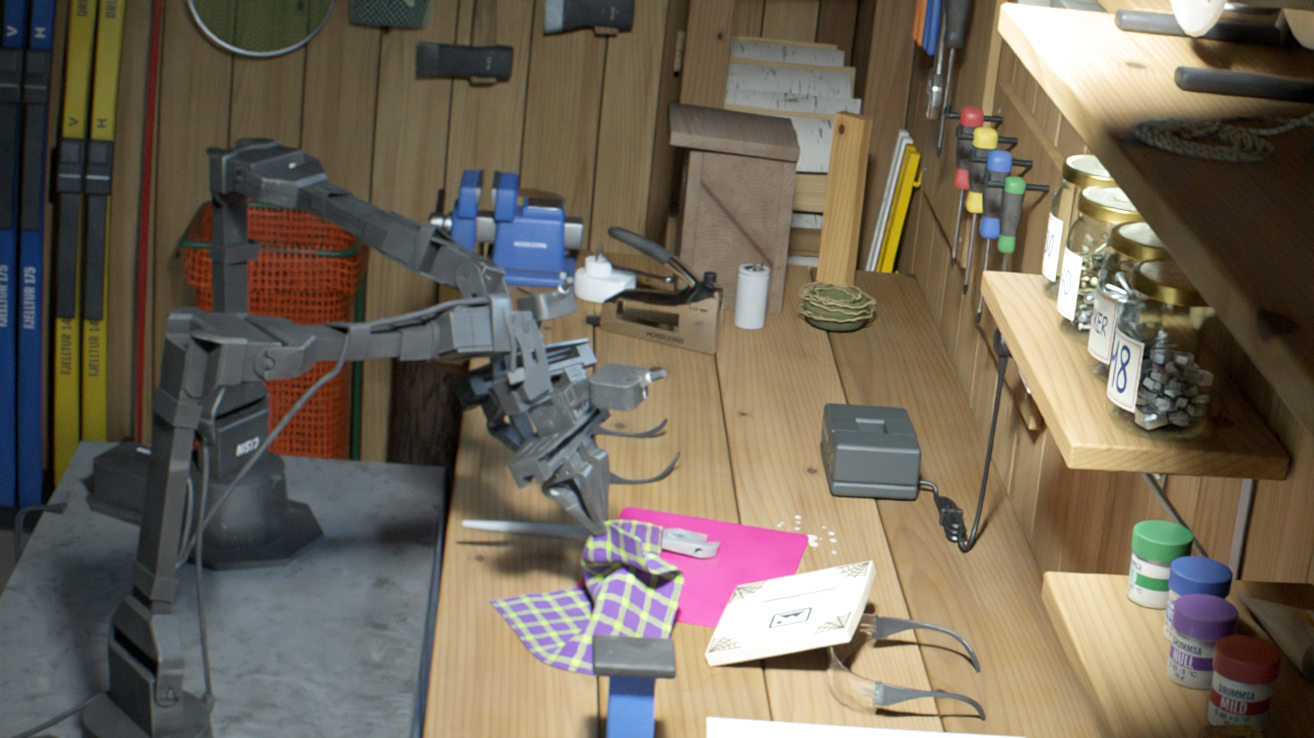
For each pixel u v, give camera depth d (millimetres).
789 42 4321
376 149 4305
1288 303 988
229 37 4081
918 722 2167
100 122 4015
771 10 4422
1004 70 2978
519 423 2214
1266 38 1550
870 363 3100
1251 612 1631
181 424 1849
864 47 4329
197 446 4123
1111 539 2285
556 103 4372
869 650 2293
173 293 4283
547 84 4355
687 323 3023
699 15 3542
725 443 2748
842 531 2560
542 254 3195
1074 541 2432
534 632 2193
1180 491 2059
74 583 2290
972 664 2303
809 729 2115
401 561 2506
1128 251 1815
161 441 1862
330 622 2335
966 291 2825
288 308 4357
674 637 2244
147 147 4074
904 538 2570
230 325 1894
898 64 3650
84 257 4210
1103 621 1578
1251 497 1857
